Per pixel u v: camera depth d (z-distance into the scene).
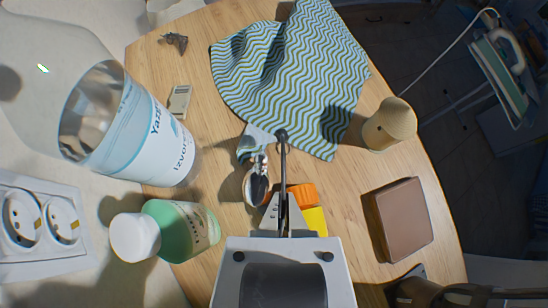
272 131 0.293
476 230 1.102
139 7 0.488
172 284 0.233
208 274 0.250
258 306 0.060
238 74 0.310
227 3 0.369
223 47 0.329
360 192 0.288
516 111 0.327
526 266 0.173
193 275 0.248
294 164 0.293
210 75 0.321
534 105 0.355
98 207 0.164
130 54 0.331
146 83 0.315
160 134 0.163
